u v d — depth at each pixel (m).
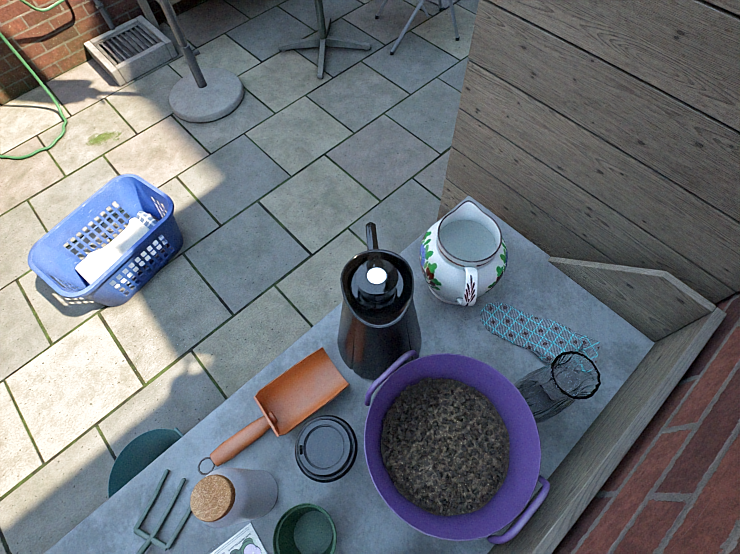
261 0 2.914
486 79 0.823
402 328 0.617
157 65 2.601
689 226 0.692
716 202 0.633
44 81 2.580
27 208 2.112
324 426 0.609
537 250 0.881
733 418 0.432
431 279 0.735
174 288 1.863
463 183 1.103
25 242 2.012
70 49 2.566
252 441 0.704
